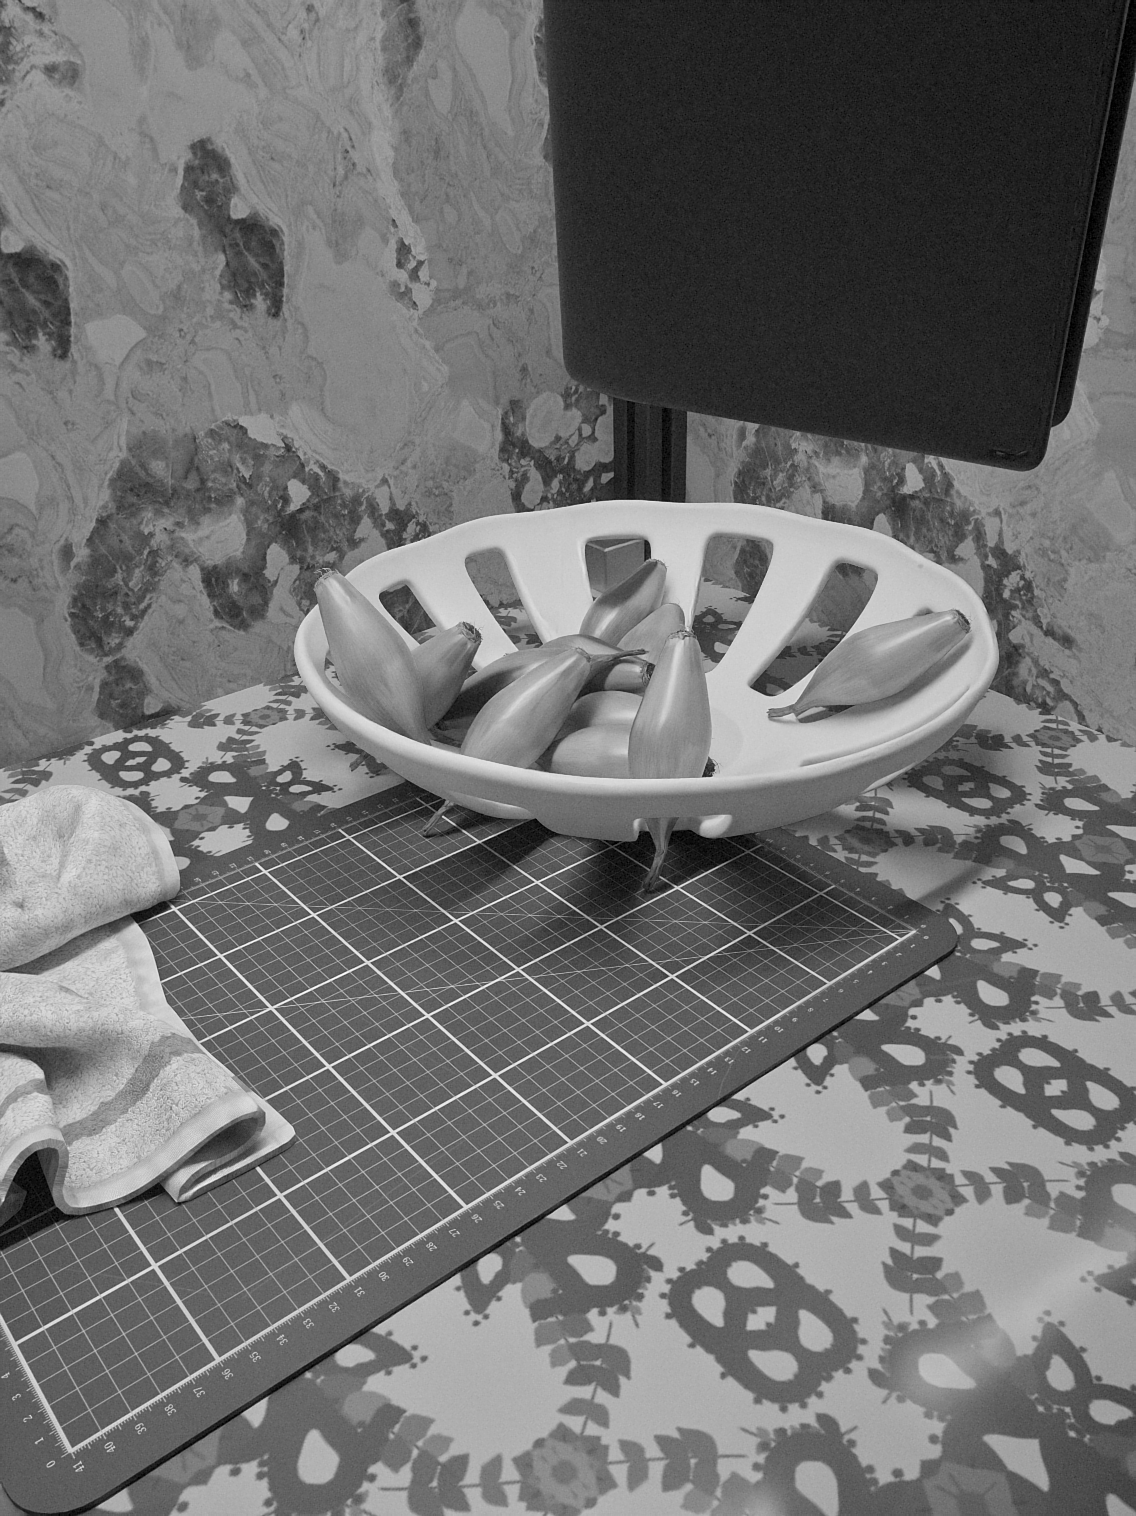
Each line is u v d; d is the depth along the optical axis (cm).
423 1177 51.6
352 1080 56.3
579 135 31.6
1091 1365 44.1
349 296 83.9
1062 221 27.5
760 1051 57.3
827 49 27.7
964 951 63.3
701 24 28.6
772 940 64.0
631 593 85.0
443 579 86.6
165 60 72.1
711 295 32.1
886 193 28.8
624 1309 46.5
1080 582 79.2
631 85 30.1
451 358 90.2
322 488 87.6
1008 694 85.9
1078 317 30.8
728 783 58.7
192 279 77.3
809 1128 53.7
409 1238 49.0
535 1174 51.6
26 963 63.0
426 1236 49.1
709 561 103.8
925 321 30.0
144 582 82.2
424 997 60.9
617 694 74.6
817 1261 48.0
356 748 82.0
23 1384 44.2
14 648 78.6
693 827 69.2
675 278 32.3
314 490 87.3
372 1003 60.6
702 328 32.7
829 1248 48.5
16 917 61.0
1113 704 80.2
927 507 86.1
